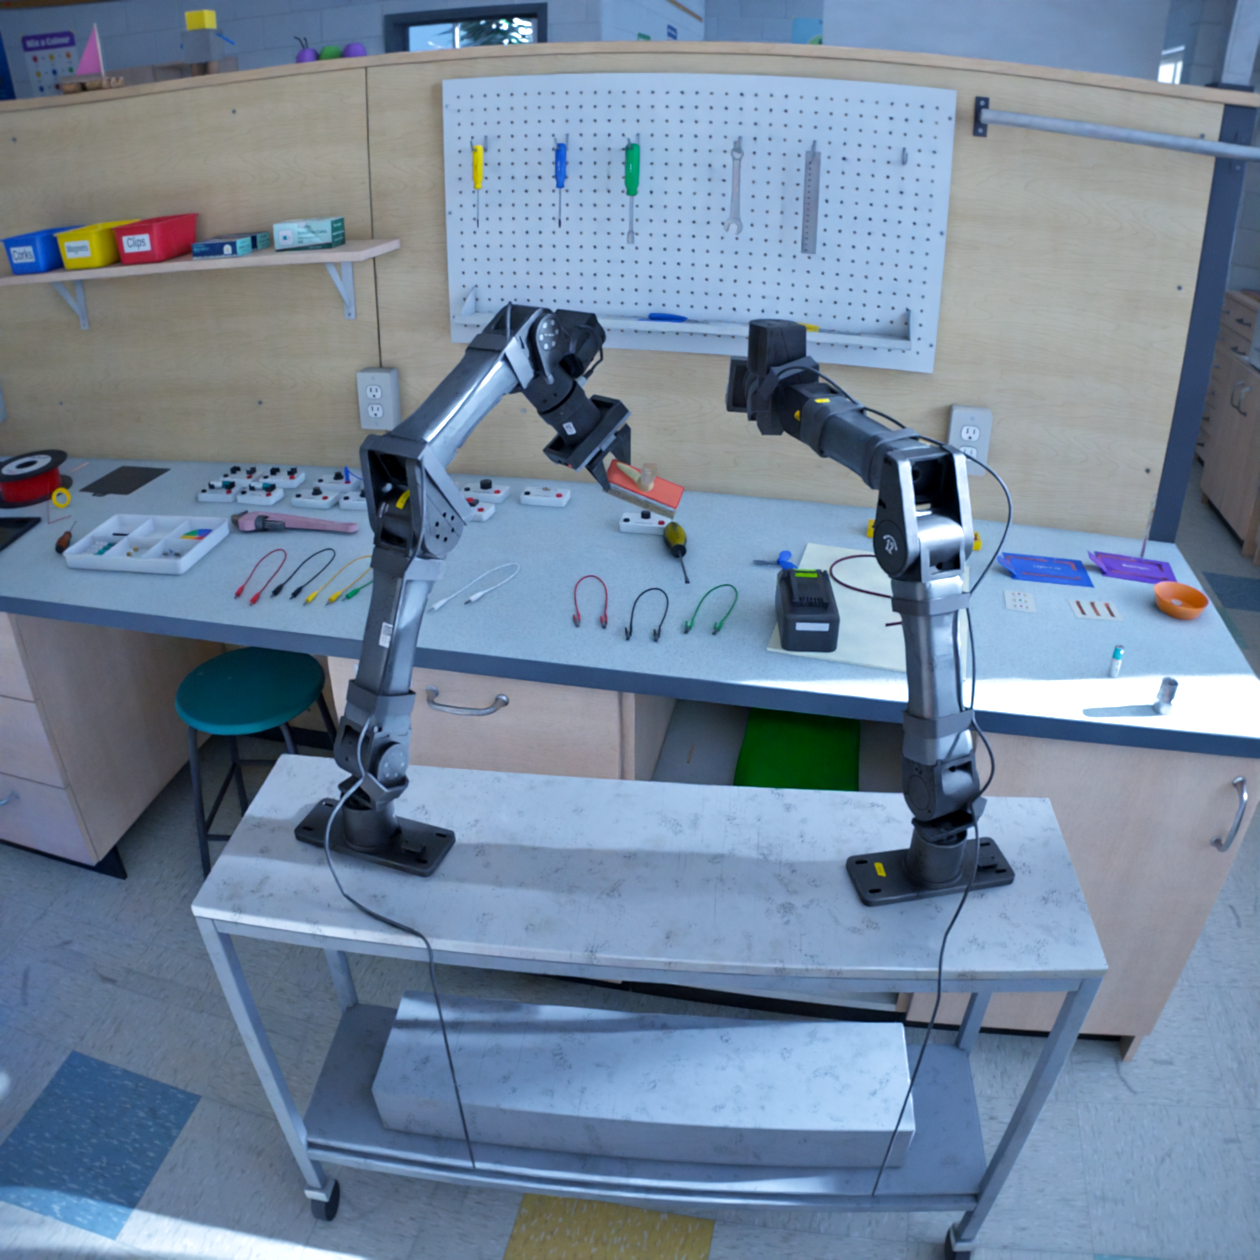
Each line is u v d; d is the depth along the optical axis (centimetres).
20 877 198.2
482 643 142.2
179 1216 133.5
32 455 201.3
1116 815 135.3
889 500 97.5
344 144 172.0
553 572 162.3
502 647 141.3
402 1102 125.7
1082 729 126.9
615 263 172.4
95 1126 146.0
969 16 434.4
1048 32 429.8
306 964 184.5
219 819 221.4
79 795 183.9
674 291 173.0
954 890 106.5
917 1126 131.5
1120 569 167.7
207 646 228.9
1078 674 136.6
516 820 117.6
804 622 137.6
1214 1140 146.1
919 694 101.8
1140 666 138.7
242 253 171.9
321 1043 167.8
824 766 169.3
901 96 148.7
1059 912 103.6
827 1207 122.7
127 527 178.6
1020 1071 163.4
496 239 173.9
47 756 175.8
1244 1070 158.3
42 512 188.0
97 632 186.7
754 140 157.2
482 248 175.2
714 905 105.8
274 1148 147.1
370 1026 146.5
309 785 122.1
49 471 195.3
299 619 147.7
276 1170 143.3
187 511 186.1
